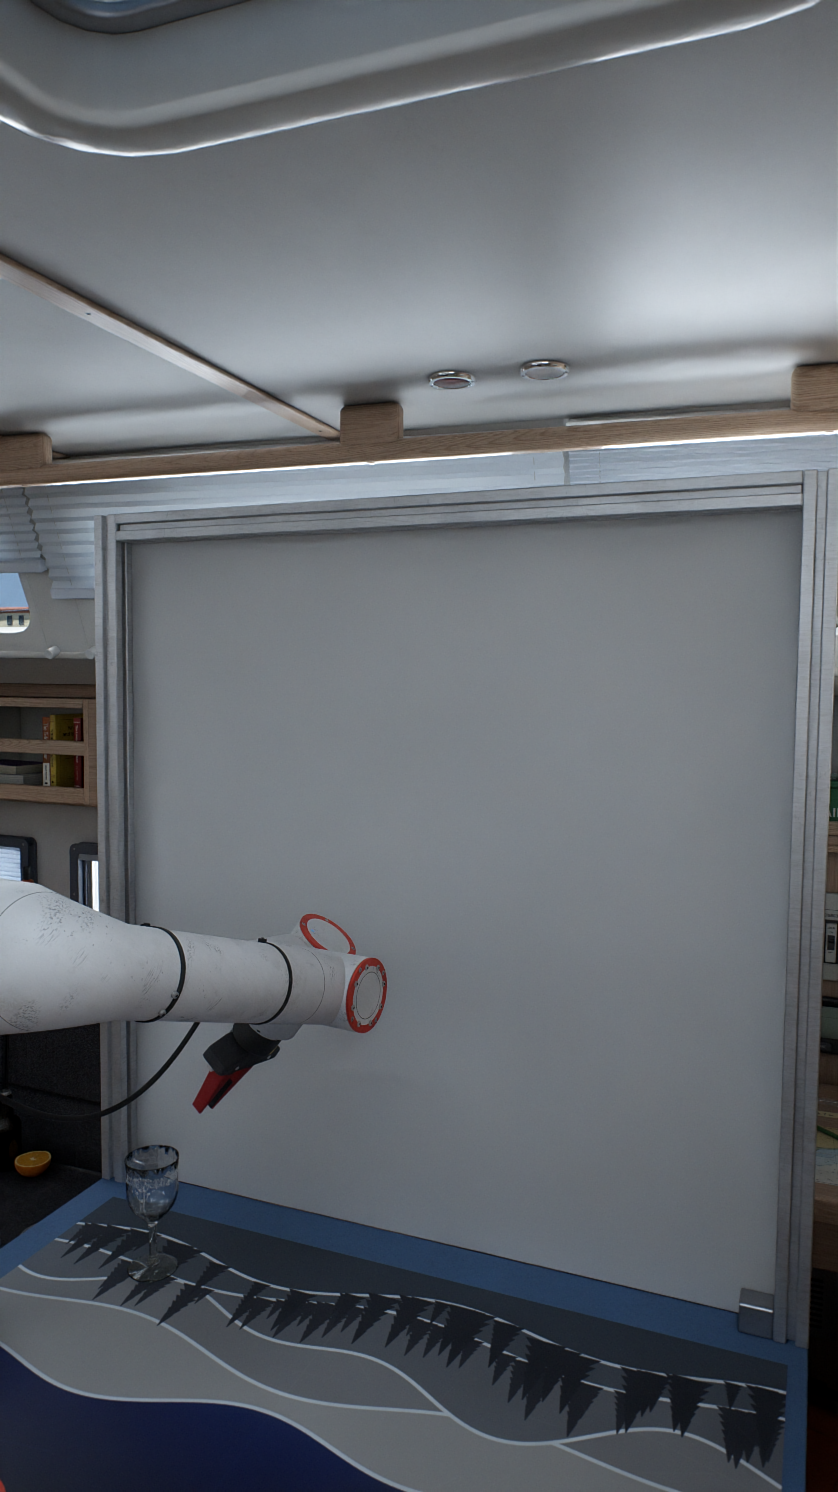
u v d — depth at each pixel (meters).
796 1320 1.185
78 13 0.642
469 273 0.936
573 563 1.271
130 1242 1.389
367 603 1.382
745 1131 1.233
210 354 1.180
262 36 0.625
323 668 1.413
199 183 0.770
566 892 1.300
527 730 1.307
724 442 1.384
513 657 1.308
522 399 1.358
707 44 0.595
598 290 0.974
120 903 1.526
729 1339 1.199
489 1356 1.163
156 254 0.900
